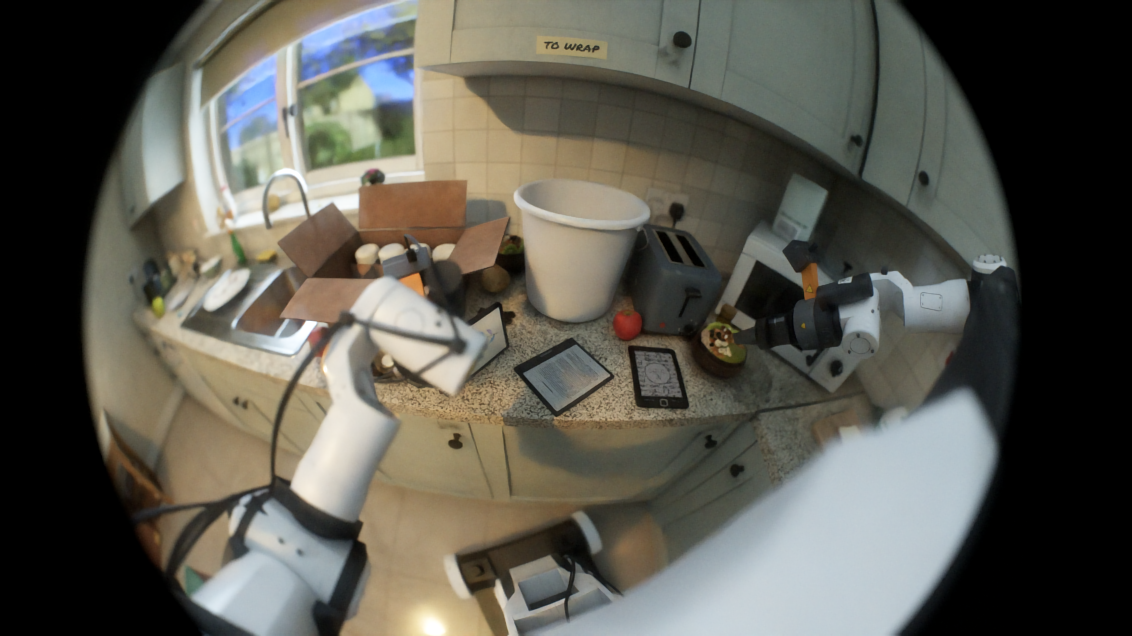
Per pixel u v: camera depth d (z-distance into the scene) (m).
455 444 0.573
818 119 0.363
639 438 0.630
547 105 0.663
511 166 0.781
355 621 0.535
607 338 0.676
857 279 0.245
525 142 0.734
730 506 0.567
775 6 0.208
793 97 0.349
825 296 0.300
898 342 0.447
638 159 0.759
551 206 0.729
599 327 0.703
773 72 0.325
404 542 0.909
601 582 0.323
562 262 0.579
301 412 0.619
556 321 0.706
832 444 0.064
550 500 0.976
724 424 0.598
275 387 0.543
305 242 0.510
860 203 0.580
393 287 0.239
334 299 0.458
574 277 0.599
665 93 0.558
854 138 0.345
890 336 0.485
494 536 1.006
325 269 0.559
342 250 0.620
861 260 0.616
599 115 0.679
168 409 0.719
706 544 0.107
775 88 0.349
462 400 0.518
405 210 0.673
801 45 0.254
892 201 0.347
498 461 0.700
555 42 0.346
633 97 0.637
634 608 0.061
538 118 0.688
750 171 0.742
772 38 0.270
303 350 0.545
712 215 0.861
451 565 0.753
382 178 0.781
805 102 0.347
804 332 0.349
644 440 0.639
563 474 0.784
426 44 0.330
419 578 0.798
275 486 0.145
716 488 0.641
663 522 0.887
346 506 0.170
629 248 0.605
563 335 0.672
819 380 0.570
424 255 0.253
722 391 0.573
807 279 0.354
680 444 0.671
